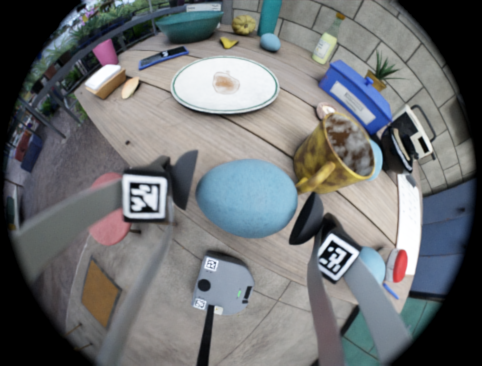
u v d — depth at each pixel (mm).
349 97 230
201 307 540
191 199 160
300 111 229
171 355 439
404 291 121
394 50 222
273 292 733
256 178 78
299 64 310
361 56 413
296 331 617
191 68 225
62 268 460
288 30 542
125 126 183
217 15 230
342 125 142
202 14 286
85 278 522
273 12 255
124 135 178
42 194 606
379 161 151
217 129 195
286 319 660
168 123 191
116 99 204
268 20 291
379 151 152
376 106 189
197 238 808
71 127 950
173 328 559
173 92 192
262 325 638
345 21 292
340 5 218
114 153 919
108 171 864
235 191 77
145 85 220
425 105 266
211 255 674
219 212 81
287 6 384
